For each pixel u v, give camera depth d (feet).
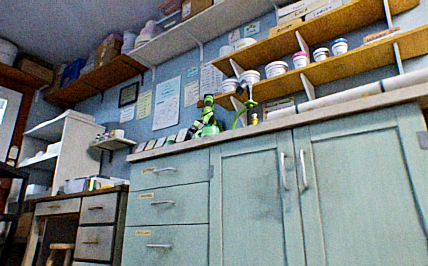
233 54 6.128
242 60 6.327
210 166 3.727
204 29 7.370
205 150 3.881
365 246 2.489
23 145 10.147
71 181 7.576
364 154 2.696
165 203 4.050
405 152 2.495
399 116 2.598
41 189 9.248
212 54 7.575
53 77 11.224
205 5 6.826
